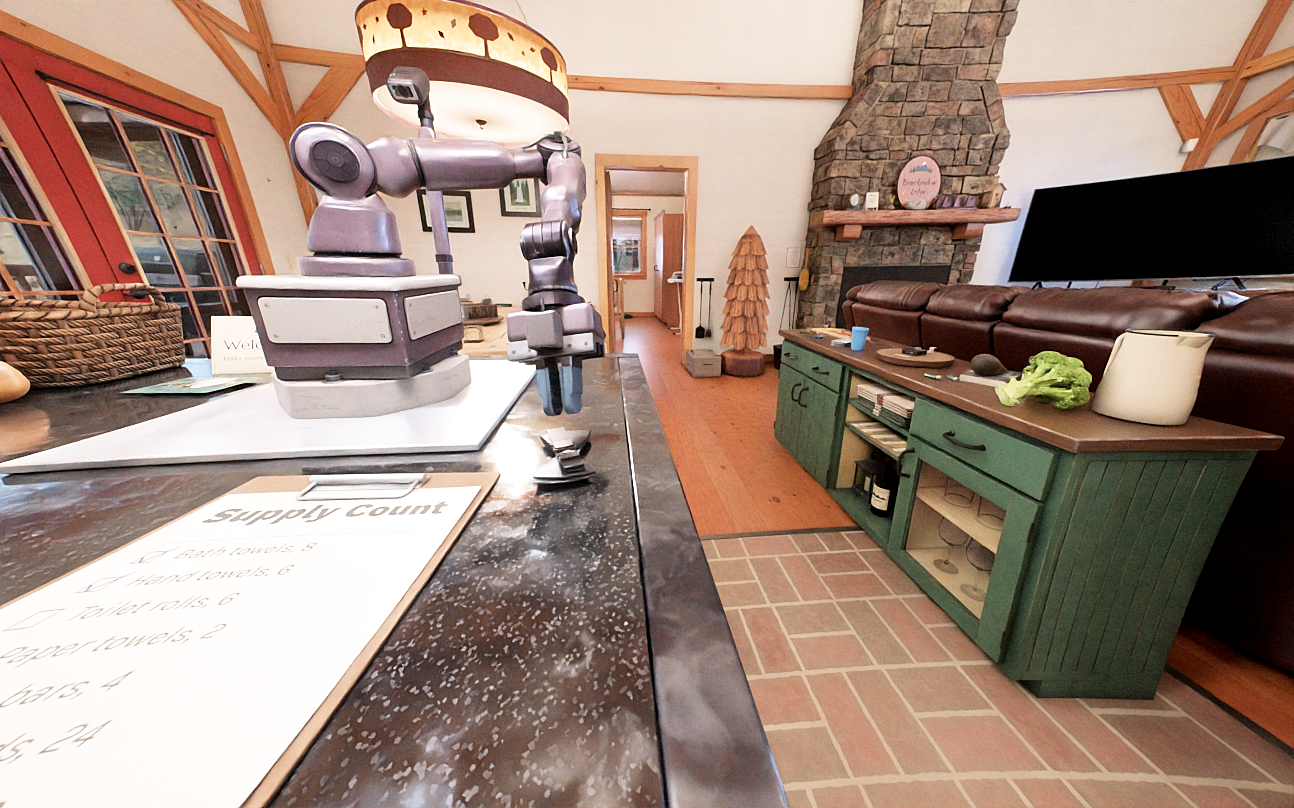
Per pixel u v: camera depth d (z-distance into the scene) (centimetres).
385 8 163.6
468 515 33.5
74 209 233.7
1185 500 99.3
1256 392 108.4
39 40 231.0
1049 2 406.4
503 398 60.2
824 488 197.7
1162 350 96.0
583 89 378.8
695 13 374.7
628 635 23.2
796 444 221.8
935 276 425.1
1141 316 124.6
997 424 110.4
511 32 172.3
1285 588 118.5
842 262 411.4
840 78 401.6
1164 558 103.6
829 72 399.1
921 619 134.3
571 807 16.3
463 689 20.5
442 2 161.2
